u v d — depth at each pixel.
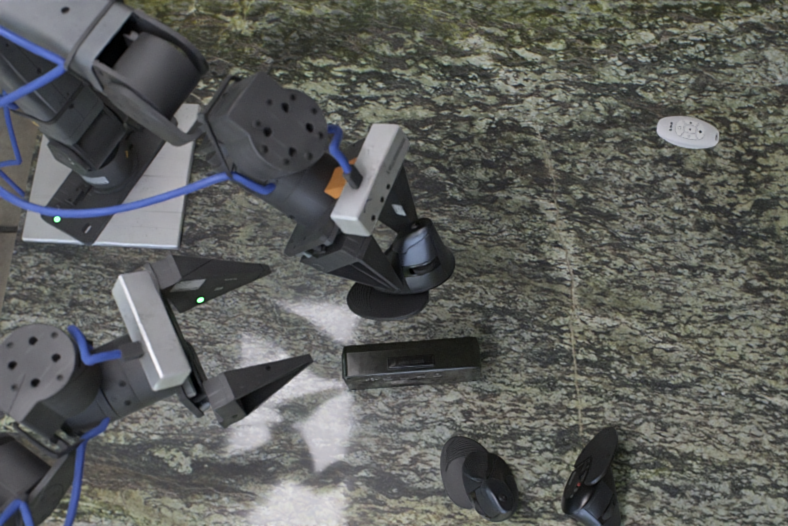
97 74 0.704
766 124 1.195
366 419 1.071
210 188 1.144
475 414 1.077
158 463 1.048
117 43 0.748
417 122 1.178
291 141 0.675
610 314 1.116
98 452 1.049
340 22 1.215
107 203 1.113
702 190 1.165
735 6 1.244
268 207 1.139
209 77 1.187
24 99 0.903
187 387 0.750
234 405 0.761
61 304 1.096
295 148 0.677
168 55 0.697
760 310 1.124
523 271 1.127
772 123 1.196
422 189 1.153
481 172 1.162
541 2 1.234
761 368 1.103
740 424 1.084
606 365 1.098
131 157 1.117
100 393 0.747
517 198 1.154
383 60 1.201
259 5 1.219
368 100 1.184
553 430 1.074
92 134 0.997
